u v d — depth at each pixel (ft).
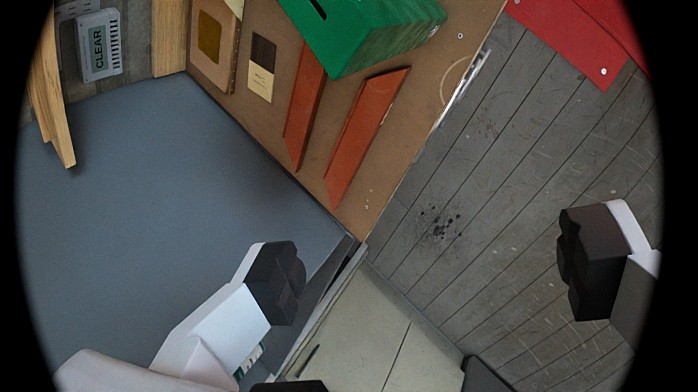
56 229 1.307
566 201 3.755
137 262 1.410
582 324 4.176
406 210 5.273
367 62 0.858
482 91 3.886
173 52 2.267
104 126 1.802
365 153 1.729
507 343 5.098
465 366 5.473
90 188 1.520
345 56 0.717
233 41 1.960
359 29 0.672
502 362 5.308
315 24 0.728
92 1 1.548
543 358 4.780
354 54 0.712
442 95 1.404
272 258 0.292
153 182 1.720
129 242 1.450
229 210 1.827
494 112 3.897
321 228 2.035
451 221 4.857
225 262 1.613
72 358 0.229
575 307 0.199
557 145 3.590
